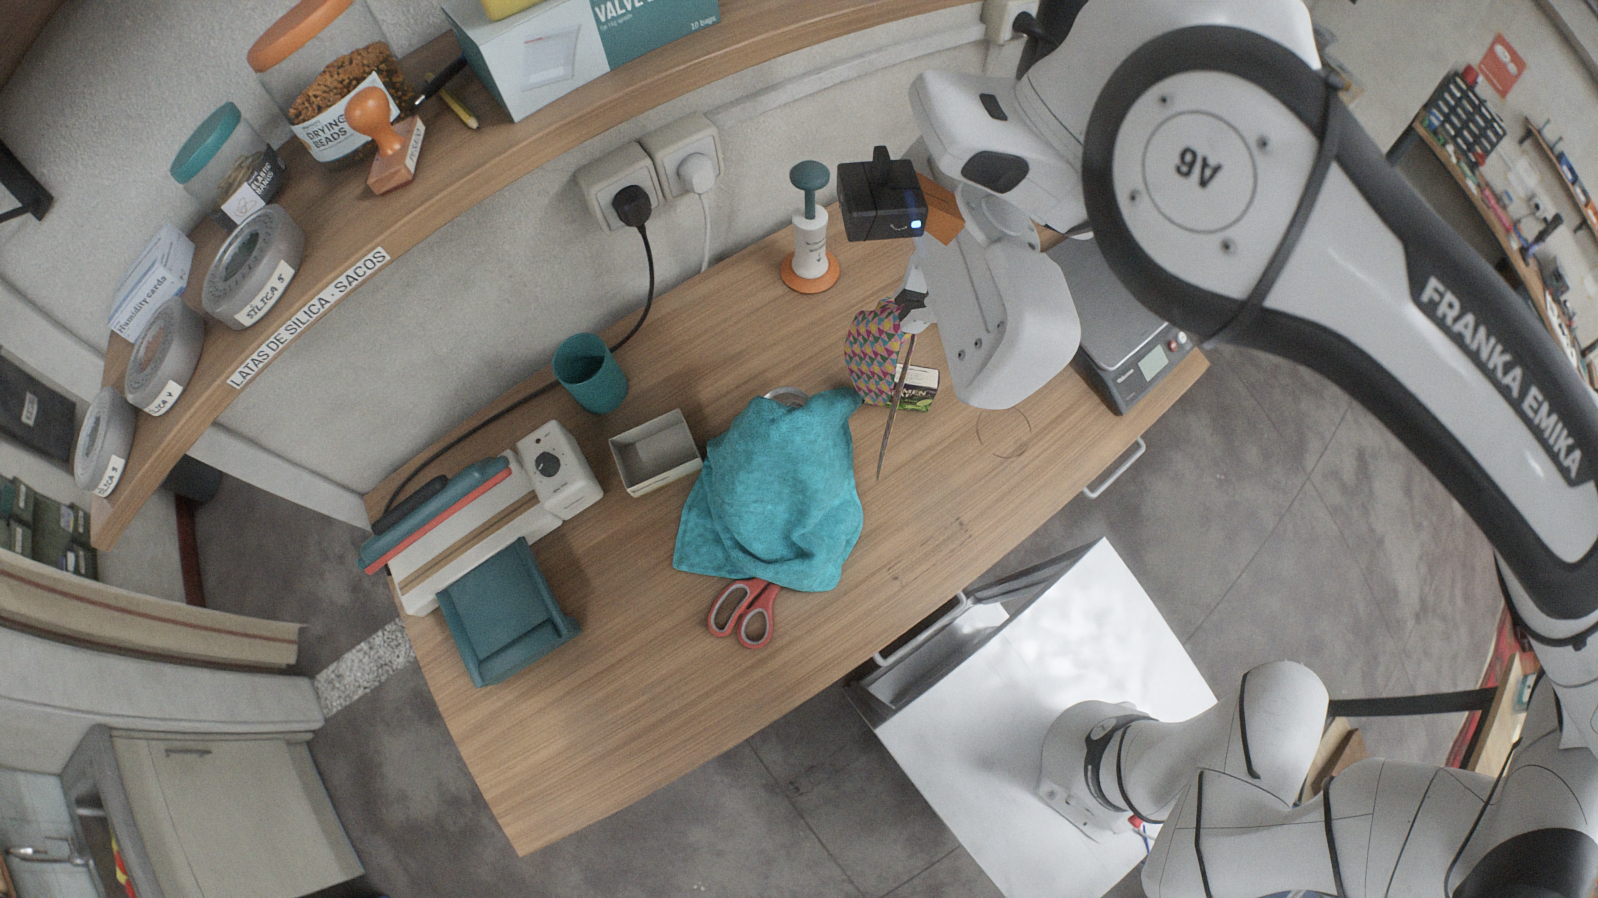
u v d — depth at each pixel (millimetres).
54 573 459
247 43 223
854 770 1296
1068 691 675
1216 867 270
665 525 673
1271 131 93
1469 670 1099
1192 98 106
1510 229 859
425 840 1206
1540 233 676
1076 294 717
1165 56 112
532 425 725
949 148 222
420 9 314
